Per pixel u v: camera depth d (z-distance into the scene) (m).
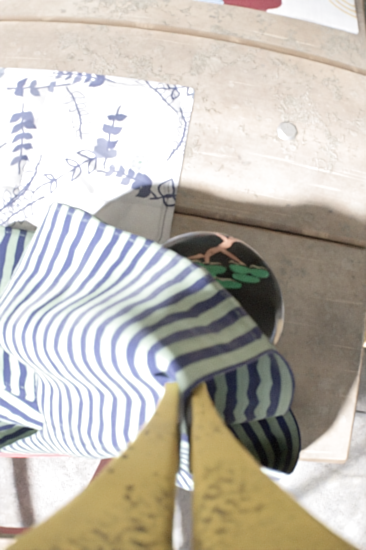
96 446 0.207
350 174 0.324
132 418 0.171
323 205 0.317
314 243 0.312
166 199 0.309
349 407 0.295
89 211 0.304
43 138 0.310
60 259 0.239
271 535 0.061
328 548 0.057
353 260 0.312
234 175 0.316
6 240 0.286
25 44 0.325
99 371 0.166
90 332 0.168
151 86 0.323
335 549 0.056
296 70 0.336
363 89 0.339
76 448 0.231
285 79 0.334
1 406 0.275
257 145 0.322
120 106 0.319
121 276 0.213
